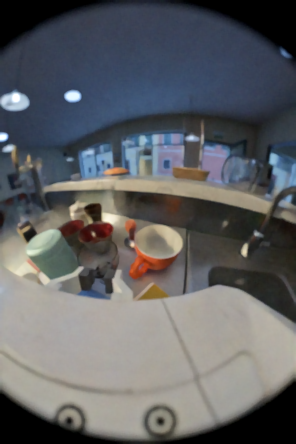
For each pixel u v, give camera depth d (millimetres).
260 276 162
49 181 3851
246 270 181
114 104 1614
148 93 1254
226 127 1693
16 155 243
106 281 70
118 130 3064
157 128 2597
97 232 306
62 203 733
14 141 1281
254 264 186
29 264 189
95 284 190
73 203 644
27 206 795
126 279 207
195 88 870
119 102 1555
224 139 1930
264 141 1059
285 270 114
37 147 2624
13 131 884
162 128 2541
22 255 218
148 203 402
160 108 1867
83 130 2828
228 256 238
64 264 165
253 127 1217
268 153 1075
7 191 1954
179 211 364
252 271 172
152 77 773
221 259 234
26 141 1737
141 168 385
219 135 1939
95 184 362
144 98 1445
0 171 1442
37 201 1020
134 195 410
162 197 365
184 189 246
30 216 492
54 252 144
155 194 371
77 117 1818
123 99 1448
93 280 81
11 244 251
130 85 988
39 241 143
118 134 3158
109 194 462
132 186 304
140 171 396
